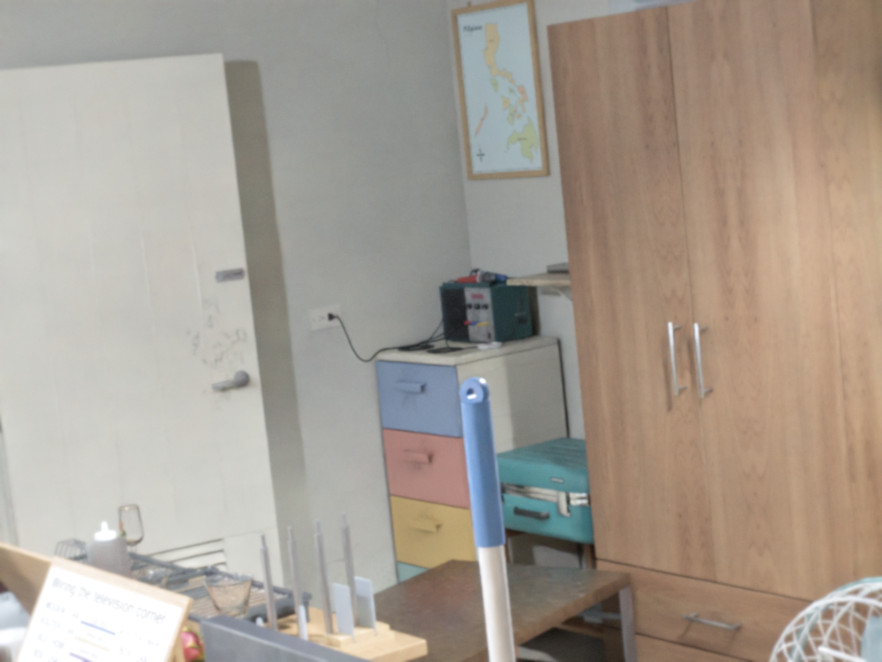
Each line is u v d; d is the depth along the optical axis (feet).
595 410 16.243
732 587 15.180
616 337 15.862
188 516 17.809
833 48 13.709
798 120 13.799
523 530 17.872
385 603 15.868
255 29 18.631
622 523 16.186
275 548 18.291
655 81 14.977
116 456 17.408
